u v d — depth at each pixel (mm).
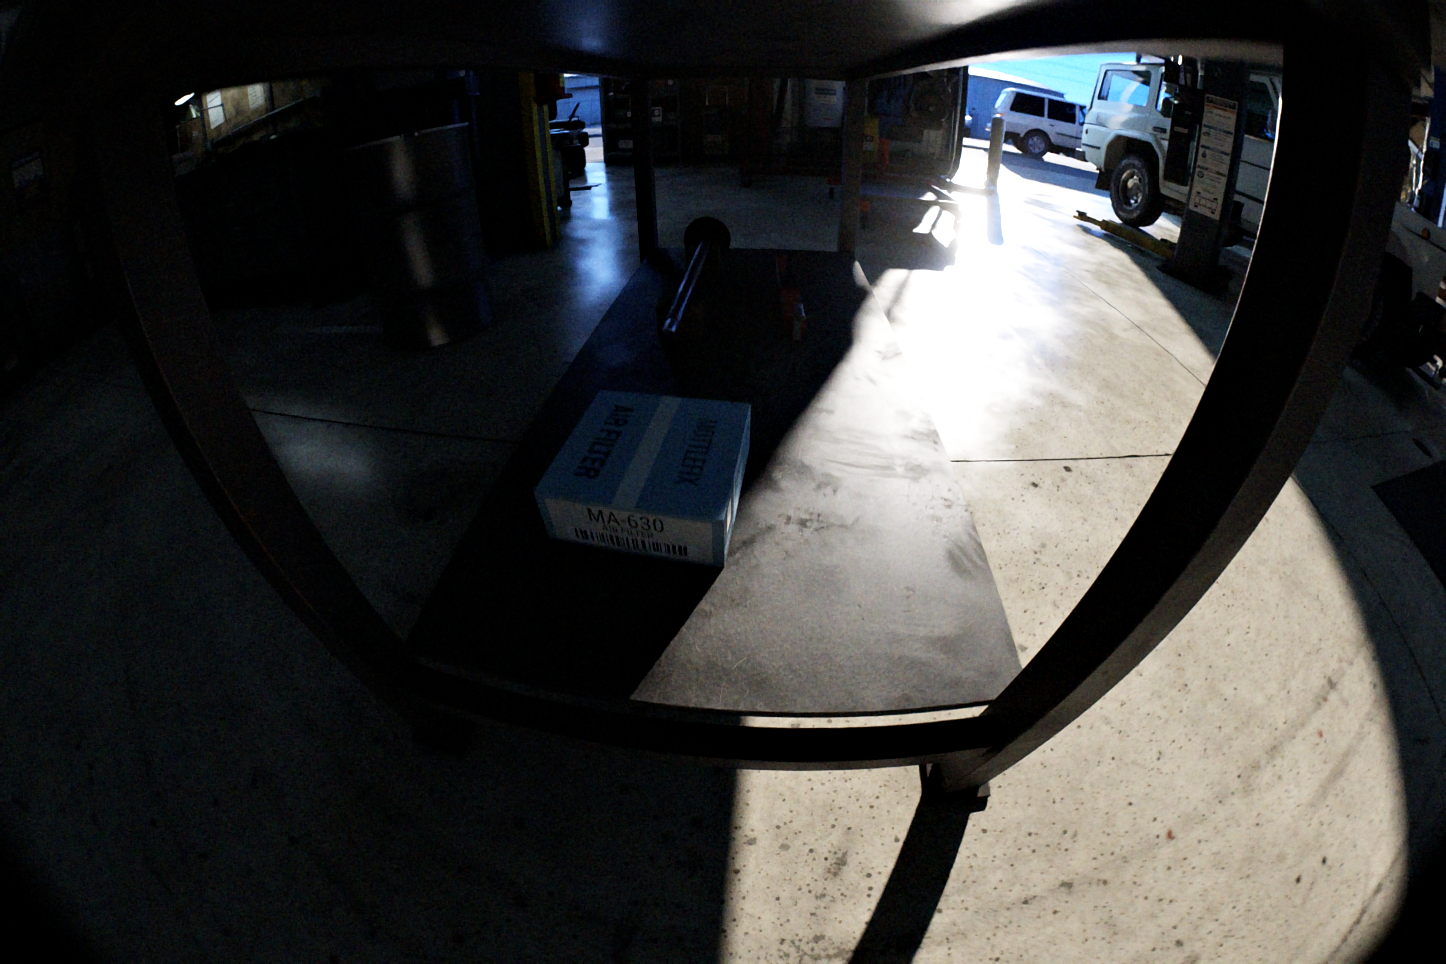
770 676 463
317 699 520
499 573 574
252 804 320
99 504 716
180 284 208
